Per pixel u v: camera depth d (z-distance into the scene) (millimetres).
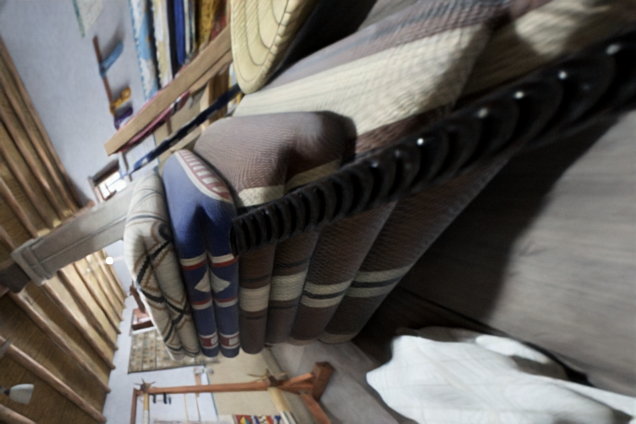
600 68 82
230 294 223
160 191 273
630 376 128
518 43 115
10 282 1764
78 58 3284
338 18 222
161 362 3584
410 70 125
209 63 632
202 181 186
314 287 202
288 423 1700
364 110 136
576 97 84
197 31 989
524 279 141
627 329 125
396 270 179
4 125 2847
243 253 125
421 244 164
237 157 178
